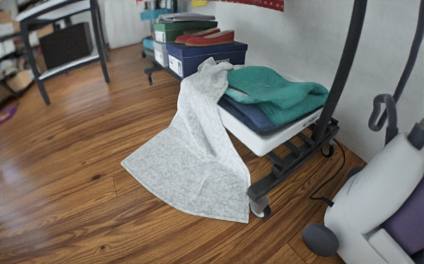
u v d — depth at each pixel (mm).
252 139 326
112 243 323
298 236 355
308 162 551
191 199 429
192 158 553
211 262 315
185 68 601
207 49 595
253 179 499
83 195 413
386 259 161
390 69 351
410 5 174
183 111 570
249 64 979
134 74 1202
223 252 334
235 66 664
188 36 633
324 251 276
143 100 863
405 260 120
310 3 503
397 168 175
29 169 444
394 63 328
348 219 252
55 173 456
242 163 461
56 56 822
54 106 854
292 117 365
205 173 492
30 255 214
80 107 823
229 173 509
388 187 183
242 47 671
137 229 363
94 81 1147
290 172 372
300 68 698
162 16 706
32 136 606
